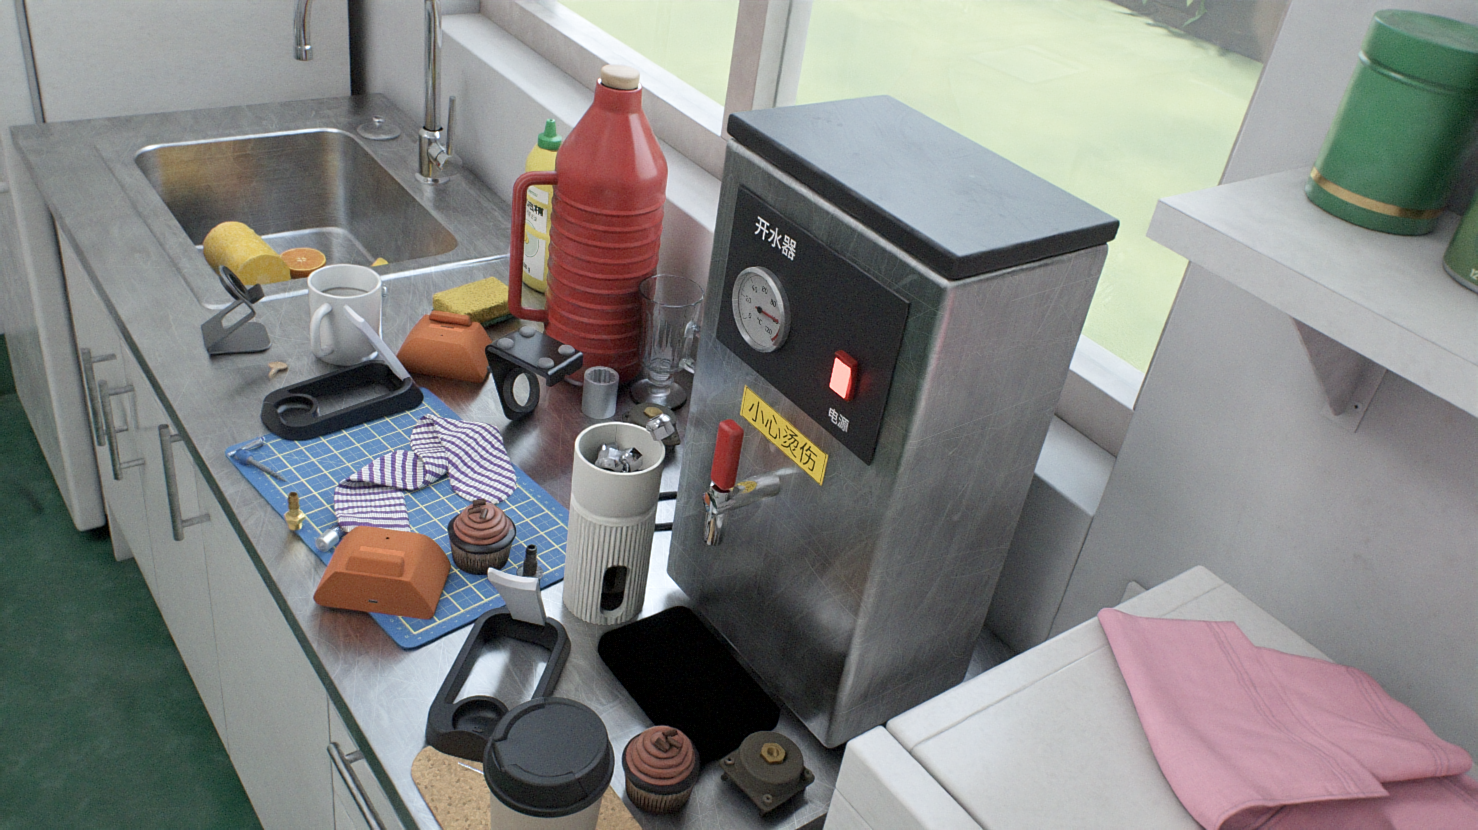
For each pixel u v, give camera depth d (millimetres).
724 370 1054
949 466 935
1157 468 1039
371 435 1359
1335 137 759
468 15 2010
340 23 2119
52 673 2106
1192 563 1033
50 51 1879
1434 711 893
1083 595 1138
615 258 1406
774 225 947
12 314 2360
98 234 1636
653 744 988
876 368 891
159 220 1687
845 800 760
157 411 1654
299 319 1537
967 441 931
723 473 978
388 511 1251
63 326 2110
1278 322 920
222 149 1937
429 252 1858
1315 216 760
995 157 968
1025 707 784
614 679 1118
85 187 1738
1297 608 963
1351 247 726
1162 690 799
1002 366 905
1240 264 712
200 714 2081
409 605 1131
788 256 941
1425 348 640
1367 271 699
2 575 2274
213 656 1747
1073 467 1168
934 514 959
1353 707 823
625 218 1381
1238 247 711
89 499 2309
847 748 743
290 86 2125
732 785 1039
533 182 1378
